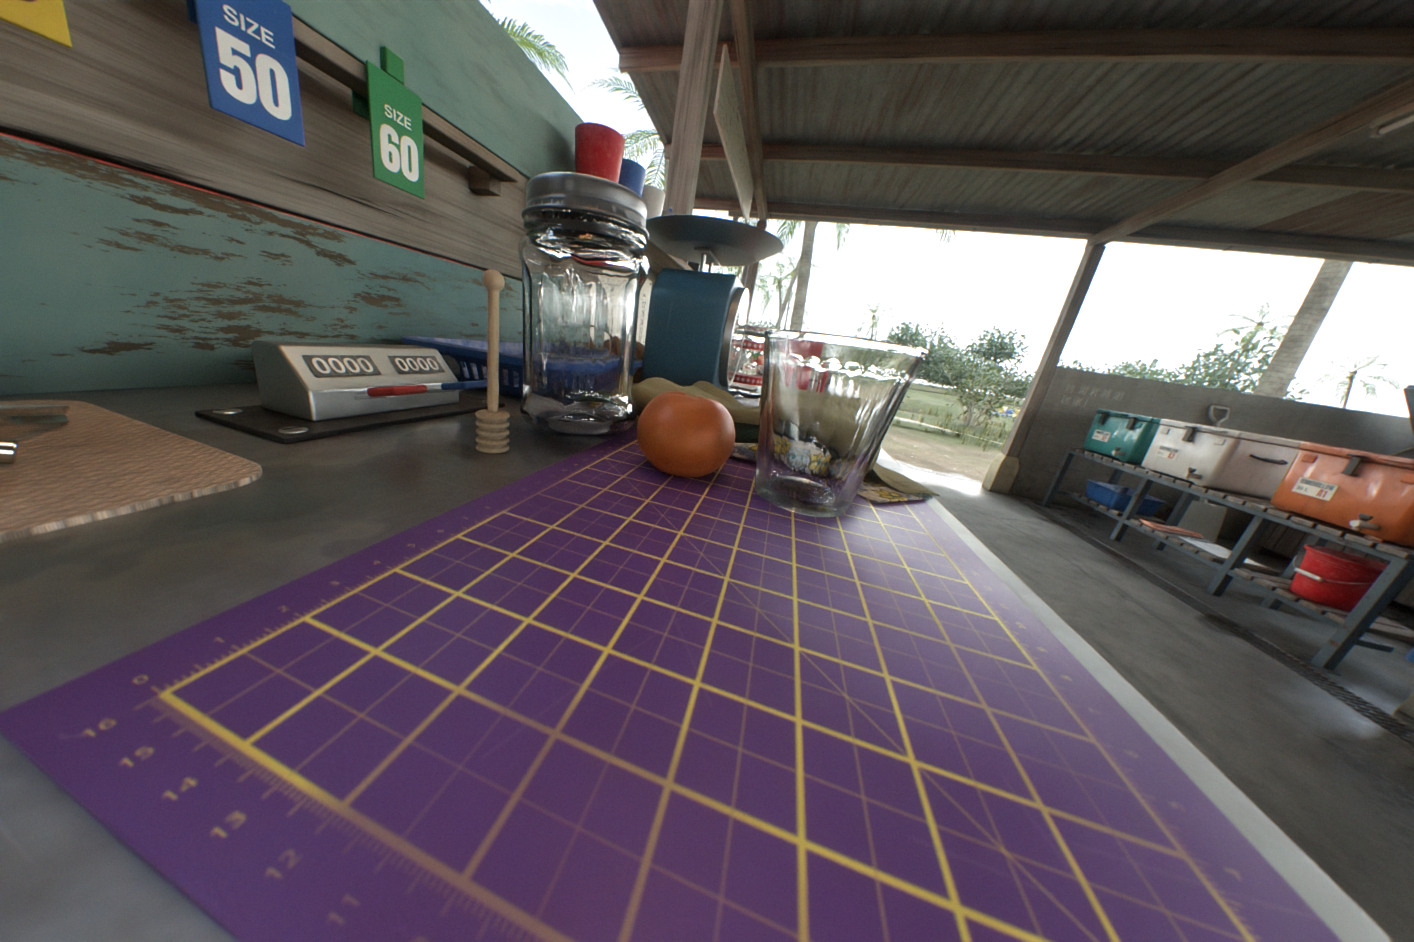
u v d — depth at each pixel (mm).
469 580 122
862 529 206
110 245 246
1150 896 65
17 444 146
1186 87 1756
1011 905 62
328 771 67
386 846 59
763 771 78
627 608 120
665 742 81
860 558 174
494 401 241
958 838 71
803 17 1764
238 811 60
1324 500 1665
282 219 326
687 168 1341
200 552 119
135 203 251
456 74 443
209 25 223
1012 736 94
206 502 146
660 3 1812
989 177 2708
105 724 68
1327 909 68
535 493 191
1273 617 1915
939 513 257
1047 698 107
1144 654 1474
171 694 75
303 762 68
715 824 68
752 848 65
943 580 165
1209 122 1901
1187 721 1168
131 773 62
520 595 119
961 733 93
